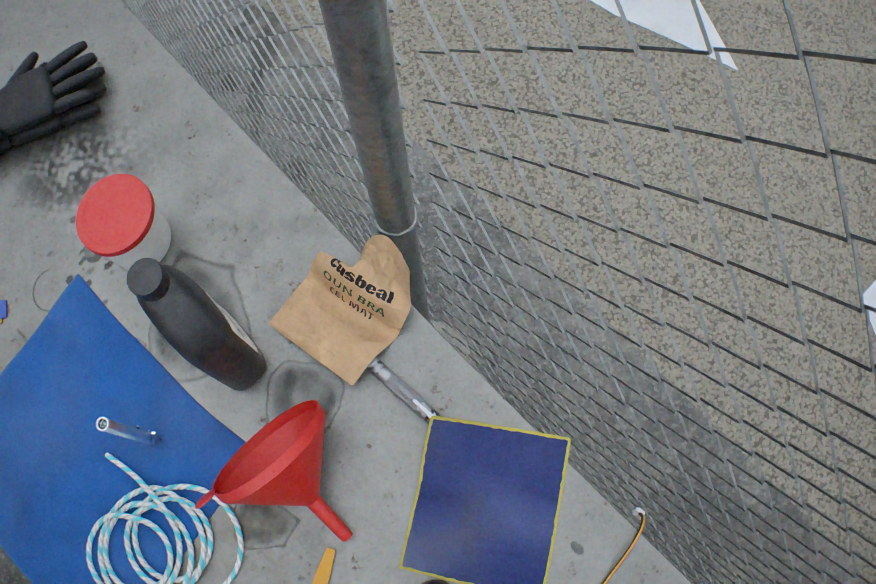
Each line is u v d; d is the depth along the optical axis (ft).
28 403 2.700
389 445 2.664
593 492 2.602
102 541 2.508
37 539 2.515
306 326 2.768
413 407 2.661
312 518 2.574
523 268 6.015
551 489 2.598
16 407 2.693
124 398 2.713
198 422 2.684
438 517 2.569
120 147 3.087
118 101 3.170
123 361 2.762
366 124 2.095
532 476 2.611
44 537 2.519
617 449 5.525
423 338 2.797
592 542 2.541
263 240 2.932
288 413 2.657
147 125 3.122
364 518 2.575
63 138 3.111
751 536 5.272
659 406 5.632
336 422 2.692
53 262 2.907
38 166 3.065
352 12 1.606
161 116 3.136
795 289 1.353
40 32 3.333
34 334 2.795
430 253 6.061
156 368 2.752
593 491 2.603
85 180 3.035
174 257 2.911
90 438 2.658
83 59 3.052
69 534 2.528
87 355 2.770
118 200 2.670
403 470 2.634
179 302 2.165
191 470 2.625
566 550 2.533
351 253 2.912
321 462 2.452
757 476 5.429
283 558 2.524
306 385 2.738
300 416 2.644
